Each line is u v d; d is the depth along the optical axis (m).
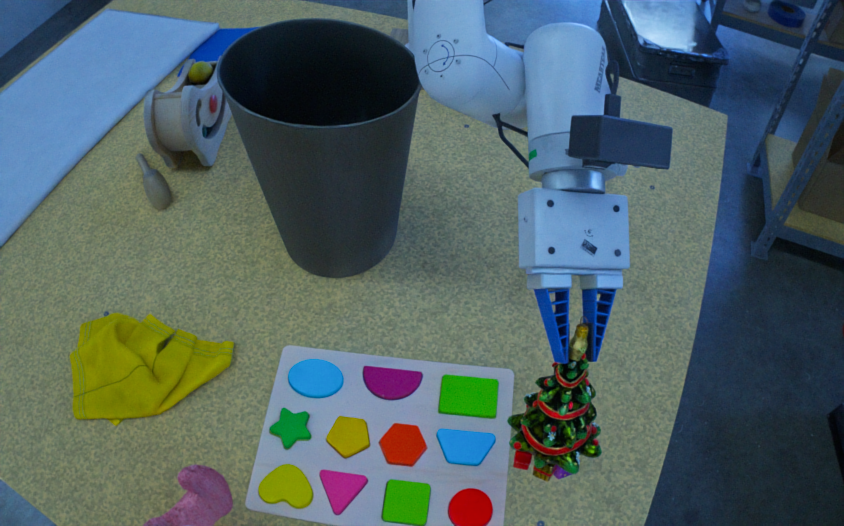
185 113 0.885
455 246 0.902
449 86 0.500
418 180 0.982
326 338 0.813
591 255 0.493
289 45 0.774
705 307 1.903
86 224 0.947
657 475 0.686
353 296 0.853
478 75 0.493
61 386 0.765
